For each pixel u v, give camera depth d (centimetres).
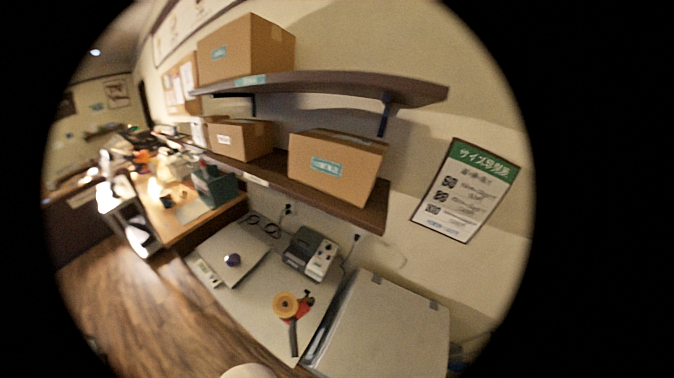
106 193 103.9
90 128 172.2
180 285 120.1
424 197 43.1
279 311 54.2
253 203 112.5
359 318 48.0
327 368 34.6
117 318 78.3
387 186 45.1
